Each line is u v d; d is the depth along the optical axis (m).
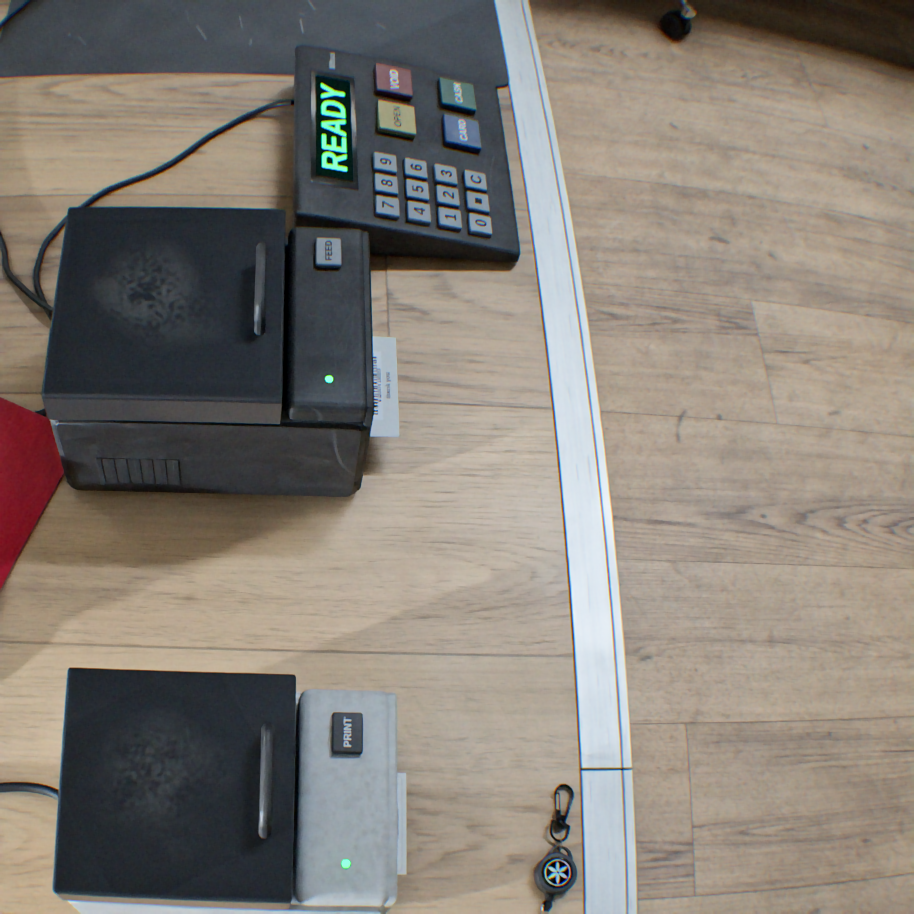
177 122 0.932
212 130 0.928
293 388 0.700
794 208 1.964
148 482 0.778
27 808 0.714
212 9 0.987
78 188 0.903
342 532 0.788
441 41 0.974
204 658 0.753
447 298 0.863
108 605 0.767
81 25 0.979
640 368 1.811
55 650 0.754
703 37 2.151
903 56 2.201
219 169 0.911
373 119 0.886
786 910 1.475
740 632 1.638
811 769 1.555
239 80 0.952
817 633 1.637
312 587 0.773
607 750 0.731
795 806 1.534
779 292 1.882
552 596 0.771
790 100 2.089
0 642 0.756
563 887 0.687
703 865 1.505
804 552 1.689
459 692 0.746
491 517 0.793
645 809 1.537
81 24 0.980
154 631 0.760
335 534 0.787
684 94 2.072
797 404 1.793
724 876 1.498
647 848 1.516
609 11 2.166
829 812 1.529
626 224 1.928
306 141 0.861
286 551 0.782
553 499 0.799
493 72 0.959
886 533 1.704
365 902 0.593
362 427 0.712
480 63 0.964
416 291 0.865
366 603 0.769
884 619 1.646
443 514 0.794
